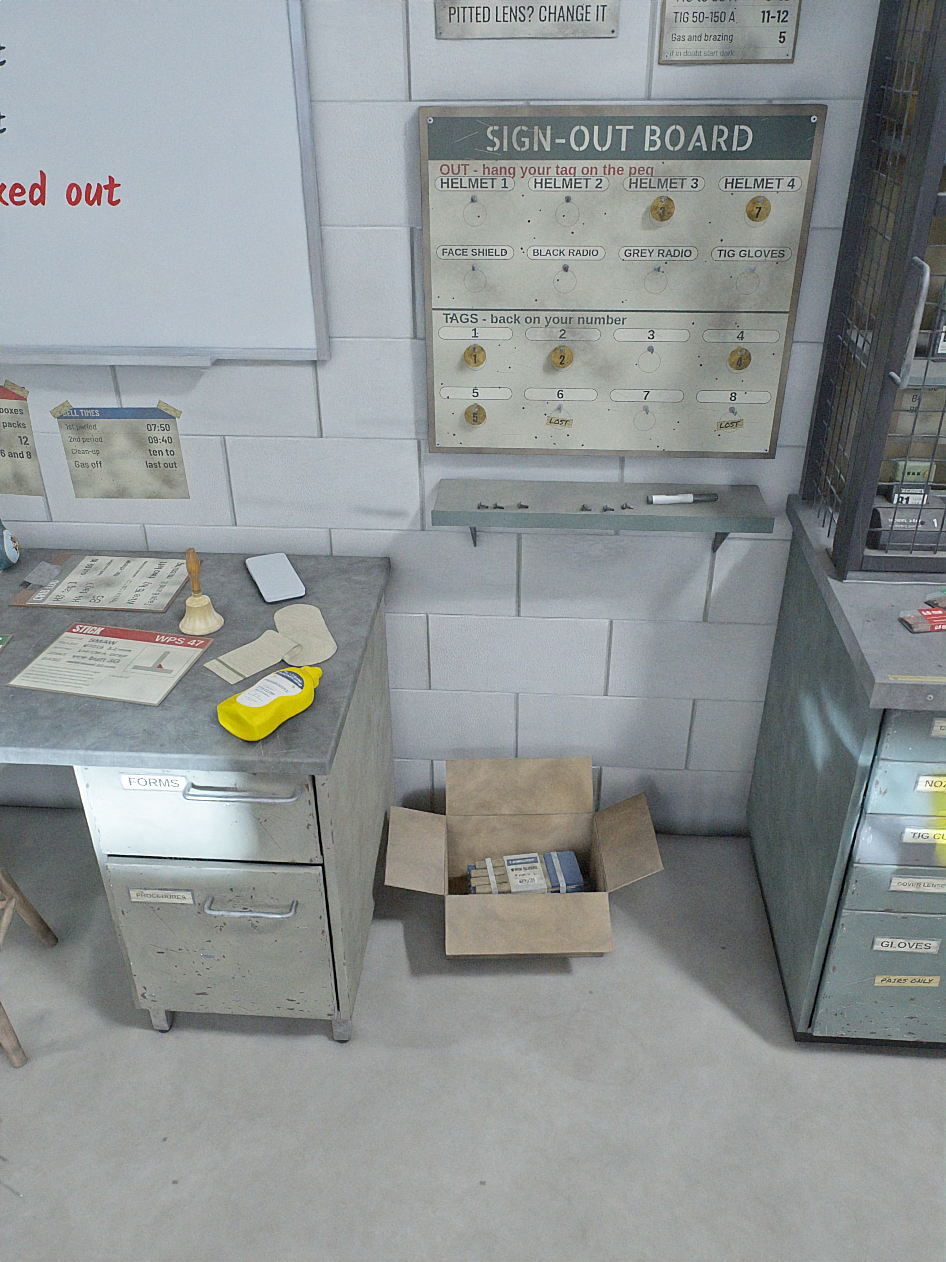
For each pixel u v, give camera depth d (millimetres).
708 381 1968
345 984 1945
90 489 2212
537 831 2393
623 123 1756
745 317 1903
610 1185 1818
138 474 2186
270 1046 2068
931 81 1418
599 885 2276
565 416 2024
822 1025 1934
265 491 2188
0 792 2679
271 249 1923
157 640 1934
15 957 2269
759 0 1674
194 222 1908
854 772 1668
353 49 1757
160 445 2149
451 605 2296
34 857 2536
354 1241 1740
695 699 2379
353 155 1842
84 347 2040
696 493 2018
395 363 2028
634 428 2026
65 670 1849
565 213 1835
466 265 1893
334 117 1812
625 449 2049
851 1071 2008
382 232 1904
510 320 1937
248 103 1800
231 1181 1831
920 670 1537
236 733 1671
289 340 2007
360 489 2169
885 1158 1856
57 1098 1974
